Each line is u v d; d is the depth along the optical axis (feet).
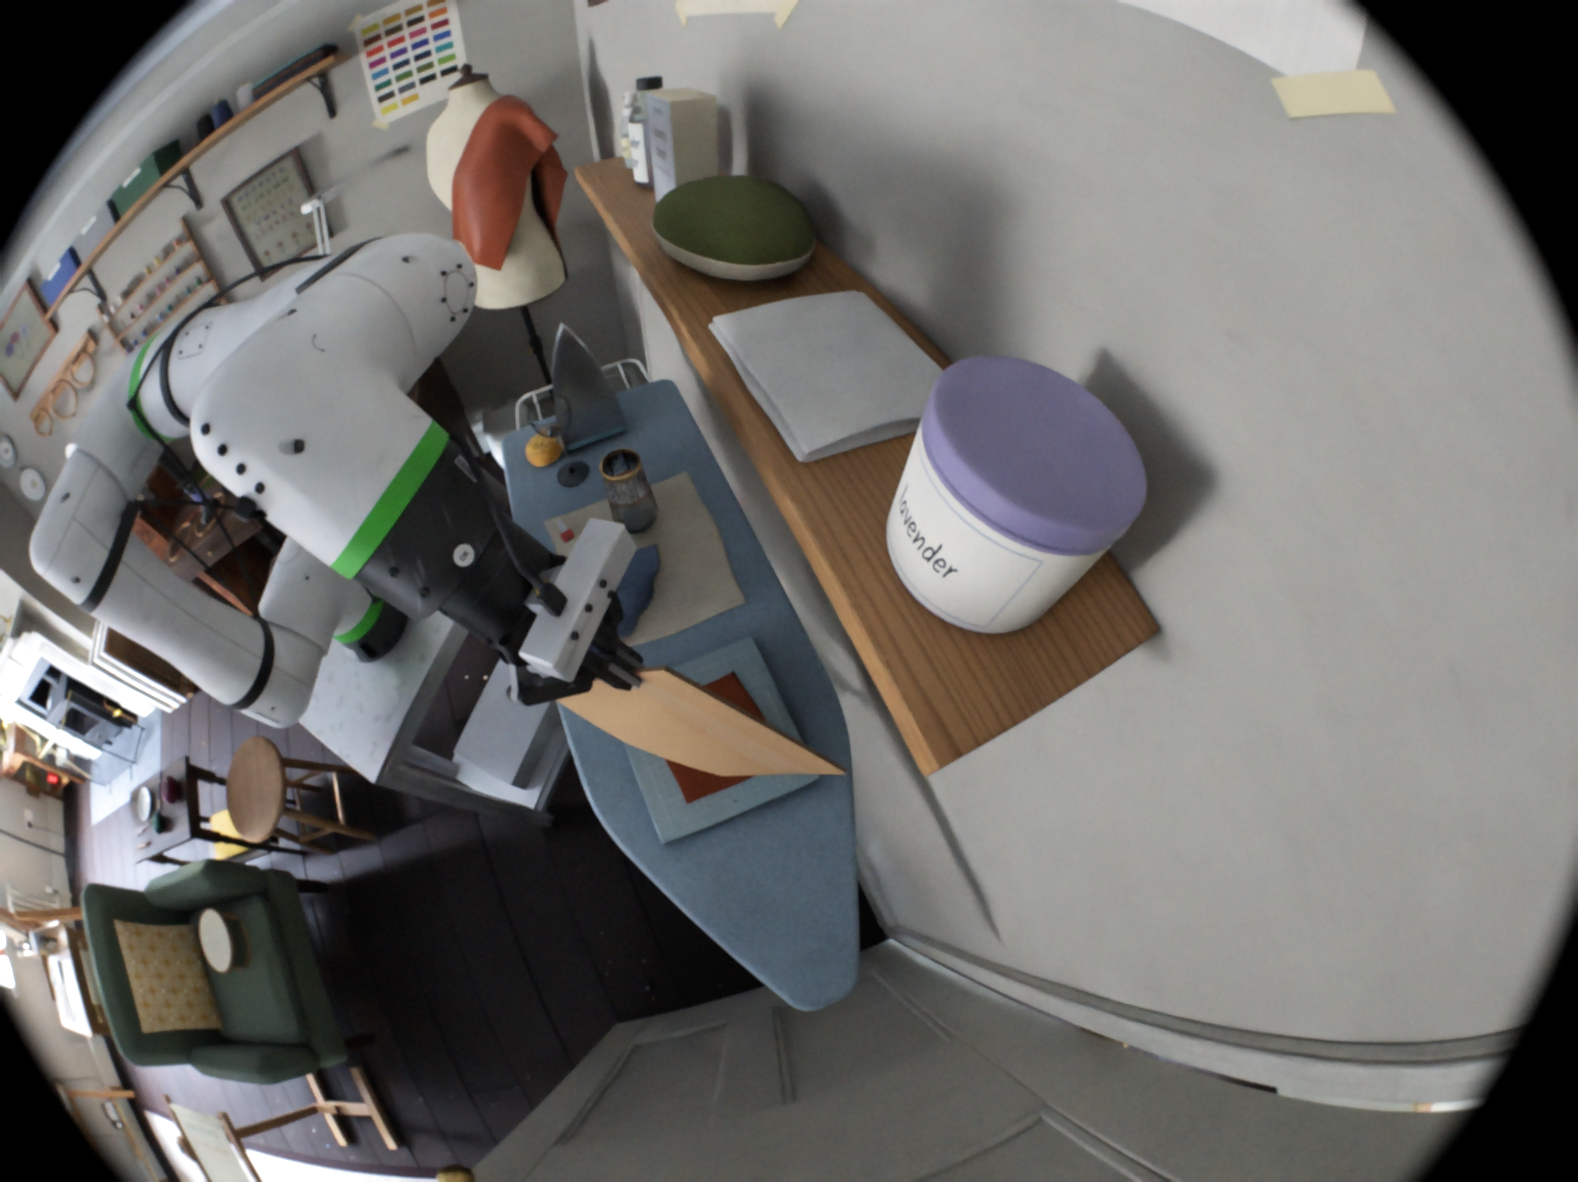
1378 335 0.252
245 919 2.708
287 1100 2.683
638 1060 2.886
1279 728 0.604
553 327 5.665
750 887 2.045
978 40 0.496
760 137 1.322
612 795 2.186
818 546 0.874
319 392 0.561
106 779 3.920
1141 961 1.080
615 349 6.409
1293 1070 0.425
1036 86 0.488
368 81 1.879
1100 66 0.364
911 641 0.806
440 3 1.518
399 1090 3.238
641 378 6.262
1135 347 0.655
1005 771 1.601
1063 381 0.663
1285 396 0.438
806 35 0.819
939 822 2.327
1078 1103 0.995
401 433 0.700
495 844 4.623
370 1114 2.911
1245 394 0.502
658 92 1.083
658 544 2.721
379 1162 2.642
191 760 4.492
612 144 3.066
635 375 6.621
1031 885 1.636
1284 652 0.572
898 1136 1.244
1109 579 0.871
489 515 0.860
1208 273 0.459
